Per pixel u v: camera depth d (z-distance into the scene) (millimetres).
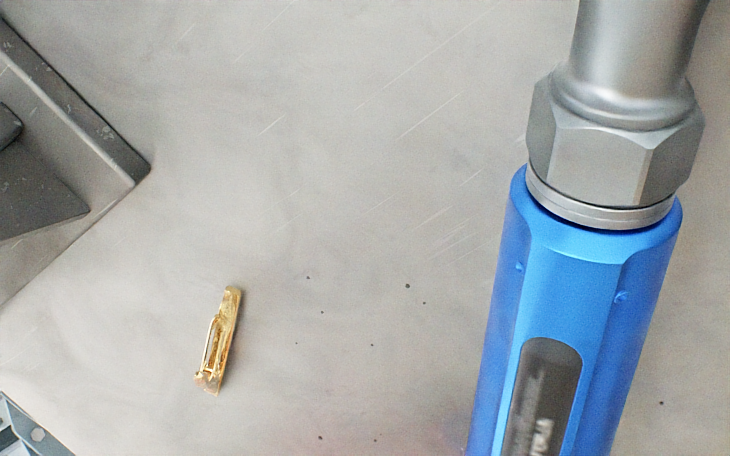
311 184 279
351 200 277
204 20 257
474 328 290
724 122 222
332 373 327
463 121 247
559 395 232
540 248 209
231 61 262
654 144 190
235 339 335
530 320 222
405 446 337
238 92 268
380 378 320
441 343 299
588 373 225
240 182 288
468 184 259
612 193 199
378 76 248
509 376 237
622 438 296
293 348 326
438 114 249
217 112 275
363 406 332
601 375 229
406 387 318
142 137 292
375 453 346
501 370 241
